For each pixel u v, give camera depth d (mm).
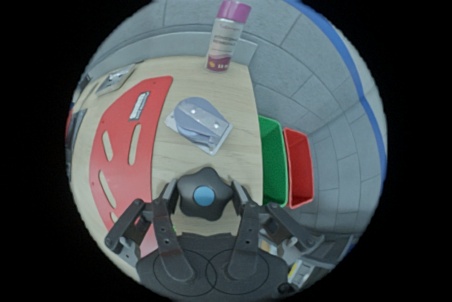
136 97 139
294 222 51
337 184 389
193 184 93
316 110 457
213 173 104
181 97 168
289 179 500
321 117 501
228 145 159
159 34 135
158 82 163
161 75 177
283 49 206
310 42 125
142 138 123
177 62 207
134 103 134
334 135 475
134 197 92
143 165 112
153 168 119
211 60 183
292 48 188
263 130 718
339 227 204
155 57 201
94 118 88
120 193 83
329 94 307
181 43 180
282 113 558
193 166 136
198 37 171
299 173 695
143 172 109
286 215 60
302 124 628
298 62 235
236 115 182
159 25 97
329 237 221
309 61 207
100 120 95
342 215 237
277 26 124
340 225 206
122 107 123
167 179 120
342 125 391
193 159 139
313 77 268
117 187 84
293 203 511
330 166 492
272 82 368
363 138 196
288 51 207
